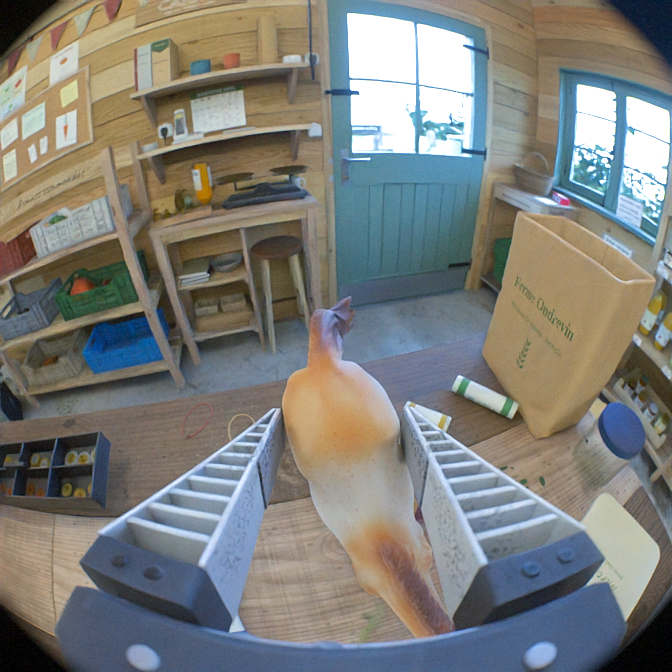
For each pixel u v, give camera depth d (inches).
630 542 7.26
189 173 55.39
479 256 88.31
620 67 25.73
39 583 6.02
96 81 34.46
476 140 65.18
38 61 21.50
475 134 64.09
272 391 17.87
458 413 16.04
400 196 71.45
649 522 7.66
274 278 75.93
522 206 65.34
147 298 51.46
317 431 4.93
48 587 6.16
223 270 61.40
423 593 3.67
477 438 14.64
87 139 41.52
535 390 14.05
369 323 82.04
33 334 47.11
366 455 4.76
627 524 8.05
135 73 32.56
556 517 2.24
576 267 10.21
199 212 52.64
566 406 12.15
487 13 40.82
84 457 11.46
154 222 50.40
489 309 85.86
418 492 4.16
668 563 4.62
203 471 3.67
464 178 71.37
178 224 51.29
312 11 39.04
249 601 8.74
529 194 64.63
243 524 3.11
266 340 77.83
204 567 1.98
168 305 71.74
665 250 37.61
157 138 48.48
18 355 62.37
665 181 32.51
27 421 14.57
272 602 8.79
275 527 11.56
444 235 81.16
